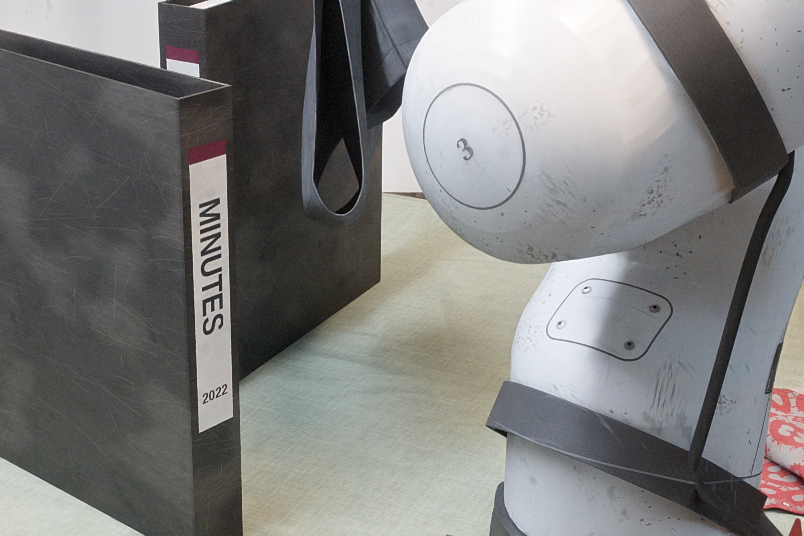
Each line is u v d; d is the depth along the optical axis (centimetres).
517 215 49.6
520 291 133.1
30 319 96.5
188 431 88.9
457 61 49.5
